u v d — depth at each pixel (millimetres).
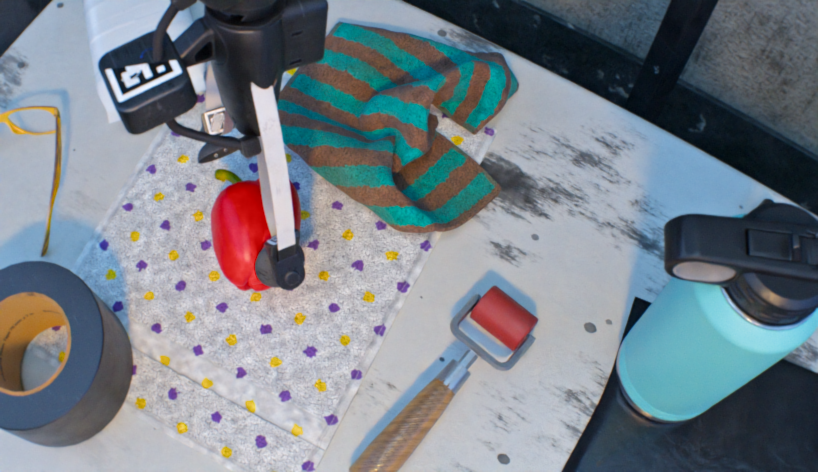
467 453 610
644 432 616
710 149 1404
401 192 688
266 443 606
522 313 624
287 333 642
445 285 665
